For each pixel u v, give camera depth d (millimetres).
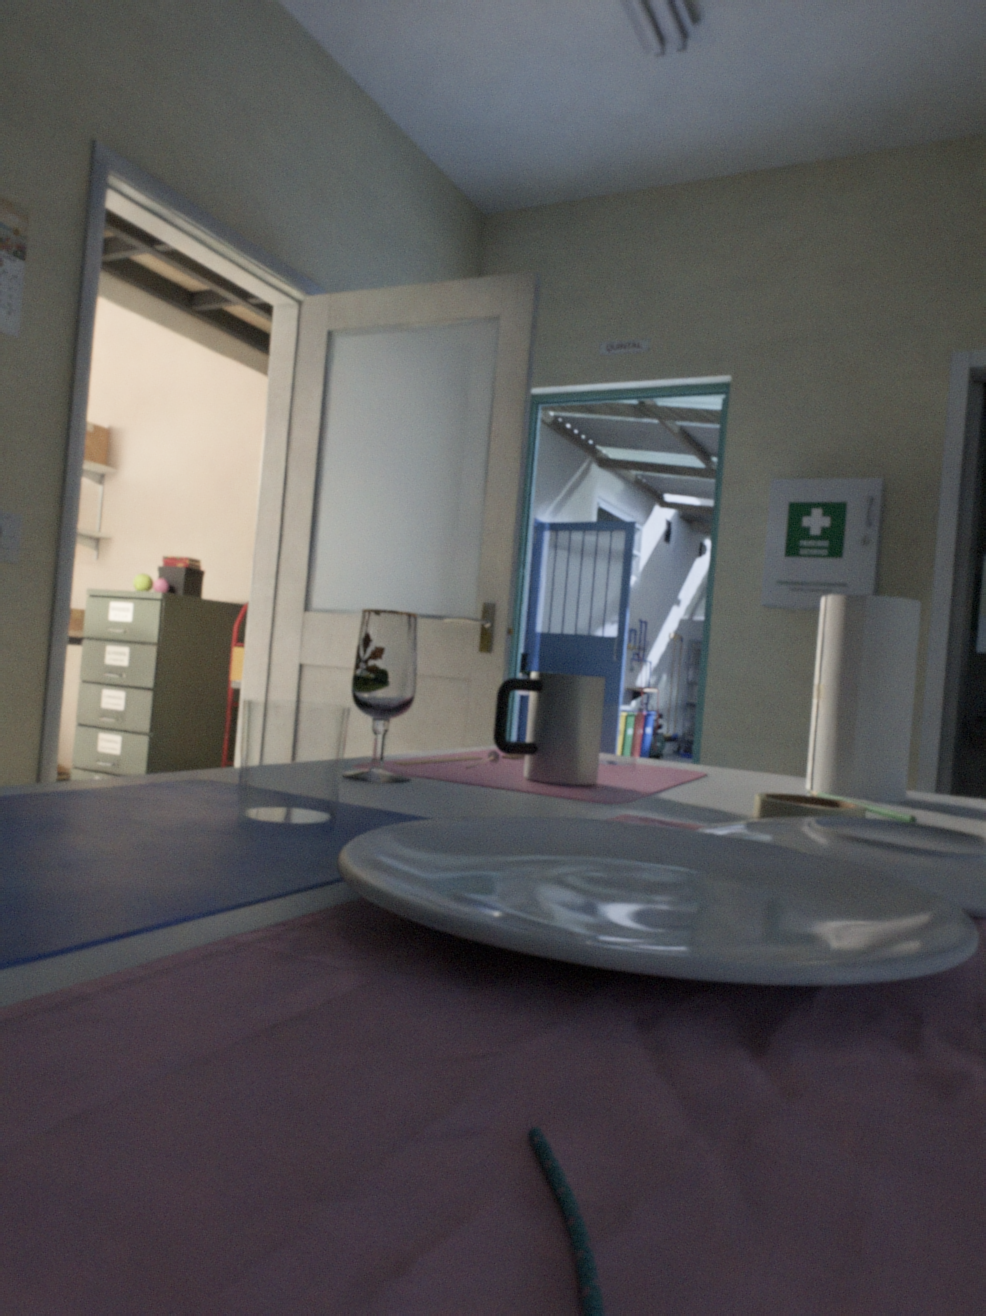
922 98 3109
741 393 3610
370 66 3183
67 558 2346
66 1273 156
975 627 4853
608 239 3885
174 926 353
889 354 3377
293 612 3063
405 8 2886
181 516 4893
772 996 327
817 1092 251
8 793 607
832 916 408
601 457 8335
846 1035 296
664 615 10726
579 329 3926
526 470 4096
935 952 317
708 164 3609
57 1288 152
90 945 322
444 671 2822
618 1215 186
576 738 891
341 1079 236
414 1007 289
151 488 4999
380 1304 155
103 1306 149
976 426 3377
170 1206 177
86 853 453
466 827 504
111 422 5158
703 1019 299
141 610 4168
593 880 449
